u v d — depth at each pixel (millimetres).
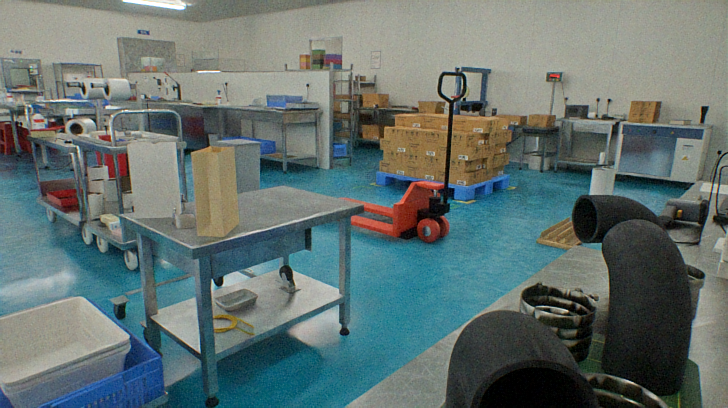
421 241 3486
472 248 3356
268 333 1790
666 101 5993
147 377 1453
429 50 8148
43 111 5752
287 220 1748
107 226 3026
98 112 3933
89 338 1682
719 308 700
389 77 8818
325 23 9657
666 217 1274
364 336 2141
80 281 2664
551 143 7043
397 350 2032
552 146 7041
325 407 1661
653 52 5994
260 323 1835
